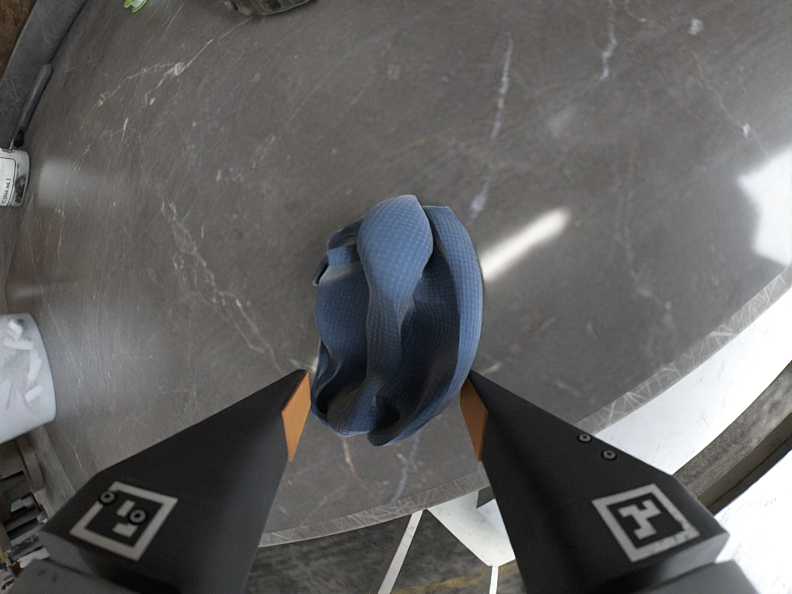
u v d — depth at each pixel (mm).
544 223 142
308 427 185
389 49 154
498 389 124
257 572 1482
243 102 182
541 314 145
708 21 101
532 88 137
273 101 176
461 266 136
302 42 168
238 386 198
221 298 196
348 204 167
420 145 155
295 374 138
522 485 74
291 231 178
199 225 198
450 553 1129
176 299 209
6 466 355
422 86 152
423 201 157
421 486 168
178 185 202
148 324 222
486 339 153
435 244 151
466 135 148
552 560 52
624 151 127
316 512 191
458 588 1133
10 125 317
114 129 227
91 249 245
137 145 216
